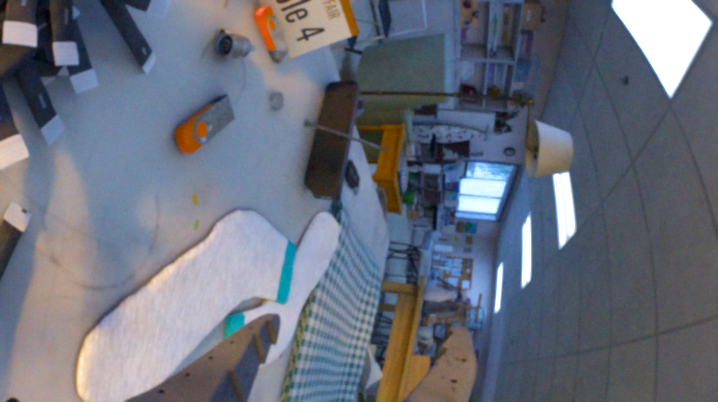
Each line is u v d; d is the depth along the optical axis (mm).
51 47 90
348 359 565
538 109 4153
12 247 82
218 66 209
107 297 137
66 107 106
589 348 2011
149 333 157
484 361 6765
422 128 4507
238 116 241
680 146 1120
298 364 362
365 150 2517
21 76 69
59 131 95
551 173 1520
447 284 7937
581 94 2626
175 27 162
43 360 93
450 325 7402
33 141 92
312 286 391
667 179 1261
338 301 494
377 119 2166
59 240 109
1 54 53
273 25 252
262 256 284
